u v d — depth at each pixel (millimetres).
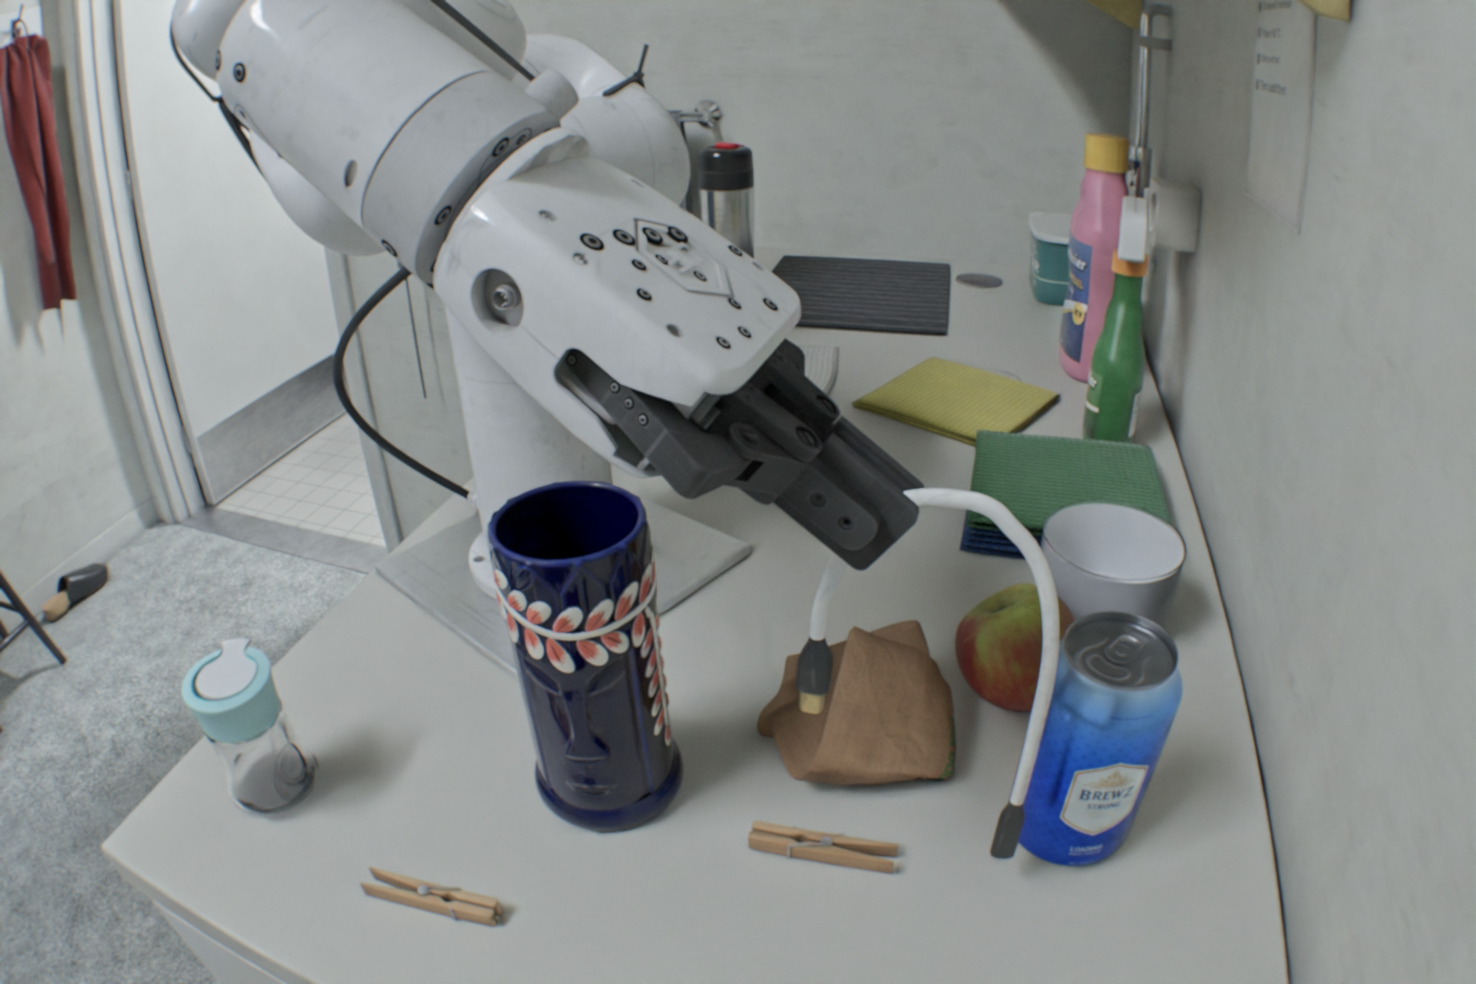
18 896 1109
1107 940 336
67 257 1912
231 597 2077
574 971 339
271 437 2753
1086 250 850
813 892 379
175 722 1633
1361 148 360
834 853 388
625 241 268
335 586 2137
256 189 2508
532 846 405
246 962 349
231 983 398
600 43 1410
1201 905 343
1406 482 308
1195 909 342
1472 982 165
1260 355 552
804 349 1004
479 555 613
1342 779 321
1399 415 320
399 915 359
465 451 1900
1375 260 350
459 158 258
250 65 259
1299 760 380
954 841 402
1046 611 298
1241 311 607
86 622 1932
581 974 337
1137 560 562
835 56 1317
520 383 266
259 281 2601
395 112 258
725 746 471
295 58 256
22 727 1534
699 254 296
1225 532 606
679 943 354
